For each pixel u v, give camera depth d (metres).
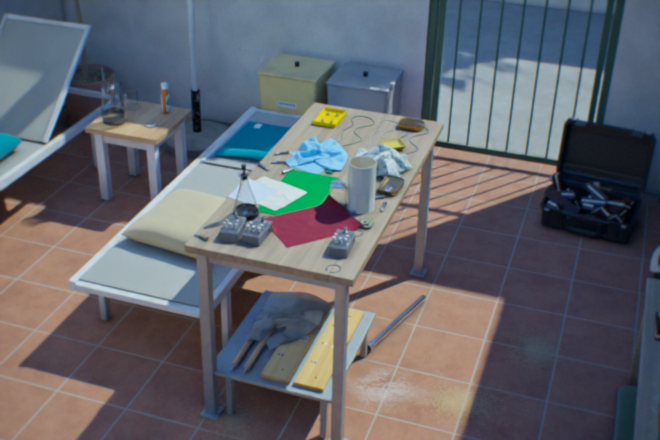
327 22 5.306
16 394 3.622
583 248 4.633
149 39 5.744
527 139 5.282
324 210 3.380
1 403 3.577
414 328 4.038
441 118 5.970
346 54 5.359
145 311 4.108
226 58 5.628
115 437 3.430
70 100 5.624
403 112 5.410
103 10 5.756
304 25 5.361
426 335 3.997
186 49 5.691
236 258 3.113
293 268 3.054
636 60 4.840
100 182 4.912
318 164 3.688
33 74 4.964
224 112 5.810
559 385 3.730
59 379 3.704
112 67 5.929
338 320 3.124
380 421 3.530
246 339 3.619
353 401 3.625
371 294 4.254
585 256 4.569
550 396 3.672
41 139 4.811
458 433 3.482
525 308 4.182
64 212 4.842
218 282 3.746
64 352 3.851
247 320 3.725
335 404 3.303
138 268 3.822
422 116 5.402
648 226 4.833
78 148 5.492
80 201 4.945
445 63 6.821
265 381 3.406
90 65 5.816
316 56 5.427
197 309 3.598
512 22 7.664
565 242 4.679
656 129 4.971
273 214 3.346
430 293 4.270
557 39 7.323
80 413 3.537
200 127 5.522
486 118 5.983
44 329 3.982
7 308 4.107
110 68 5.757
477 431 3.494
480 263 4.496
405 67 5.277
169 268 3.827
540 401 3.646
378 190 3.521
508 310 4.166
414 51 5.215
